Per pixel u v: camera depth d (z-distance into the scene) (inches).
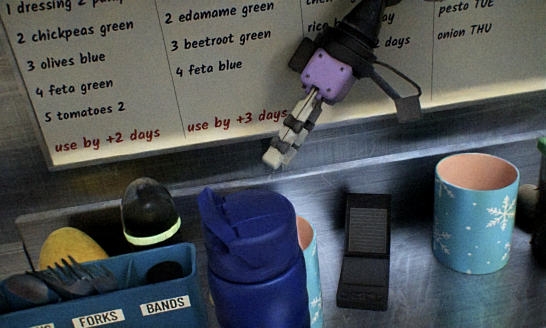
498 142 27.61
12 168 24.82
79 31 22.01
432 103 26.20
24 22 21.52
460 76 25.74
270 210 13.21
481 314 21.81
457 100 26.34
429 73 25.41
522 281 23.33
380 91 25.45
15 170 24.89
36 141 24.38
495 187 25.09
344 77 19.34
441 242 24.46
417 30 24.30
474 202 22.22
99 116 23.86
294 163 27.06
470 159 25.16
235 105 24.63
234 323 13.66
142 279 22.43
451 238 23.75
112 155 24.84
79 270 17.76
